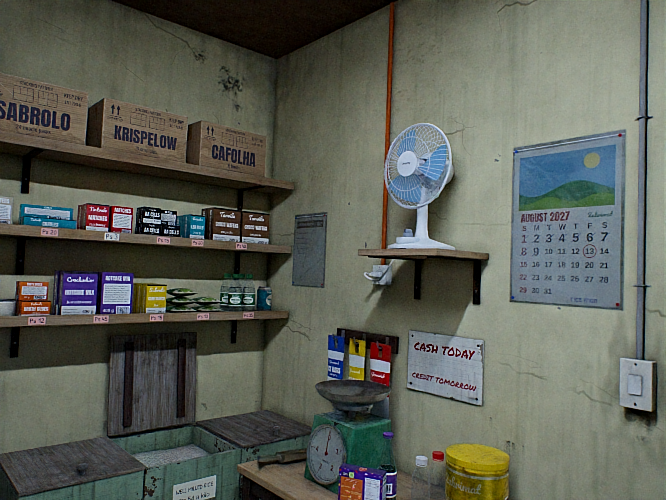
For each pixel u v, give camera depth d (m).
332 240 2.206
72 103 1.800
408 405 1.846
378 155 2.032
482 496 1.393
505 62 1.637
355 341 1.989
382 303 1.969
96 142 1.909
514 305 1.565
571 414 1.420
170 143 2.031
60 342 1.958
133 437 2.043
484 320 1.638
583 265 1.417
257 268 2.523
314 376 2.241
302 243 2.356
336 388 1.863
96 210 1.864
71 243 1.986
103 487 1.626
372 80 2.082
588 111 1.434
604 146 1.395
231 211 2.219
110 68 2.085
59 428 1.953
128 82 2.131
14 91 1.693
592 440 1.375
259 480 1.738
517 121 1.594
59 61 1.965
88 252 2.025
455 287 1.727
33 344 1.900
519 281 1.555
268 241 2.565
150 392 2.111
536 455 1.486
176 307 2.091
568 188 1.461
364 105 2.108
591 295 1.397
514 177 1.590
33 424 1.898
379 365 1.882
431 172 1.566
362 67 2.131
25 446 1.881
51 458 1.742
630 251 1.333
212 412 2.361
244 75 2.486
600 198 1.394
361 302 2.054
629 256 1.334
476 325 1.659
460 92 1.759
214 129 2.151
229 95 2.433
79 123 1.814
